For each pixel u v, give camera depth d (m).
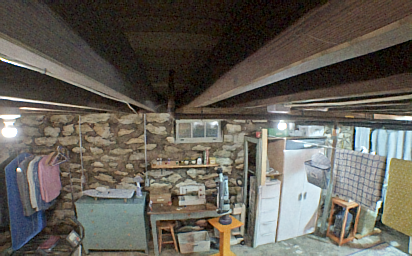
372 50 0.196
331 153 2.972
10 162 2.022
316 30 0.241
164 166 2.859
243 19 0.511
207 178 3.218
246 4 0.482
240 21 0.534
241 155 3.316
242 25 0.521
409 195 0.826
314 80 0.807
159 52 0.934
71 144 2.736
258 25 0.422
